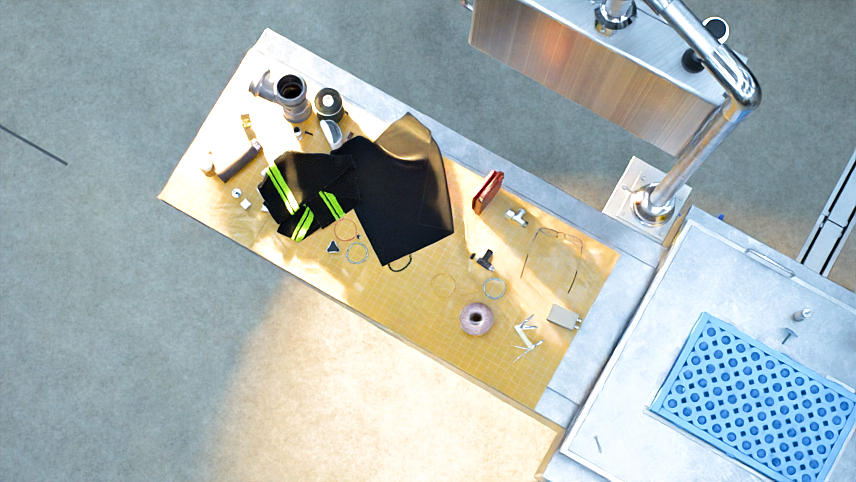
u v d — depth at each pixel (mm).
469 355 3898
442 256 3945
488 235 3955
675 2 2856
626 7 3074
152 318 4781
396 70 4928
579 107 4905
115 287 4799
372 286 3931
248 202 3951
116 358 4758
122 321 4780
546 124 4895
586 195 4852
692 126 3368
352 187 3956
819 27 4953
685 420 3730
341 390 4739
